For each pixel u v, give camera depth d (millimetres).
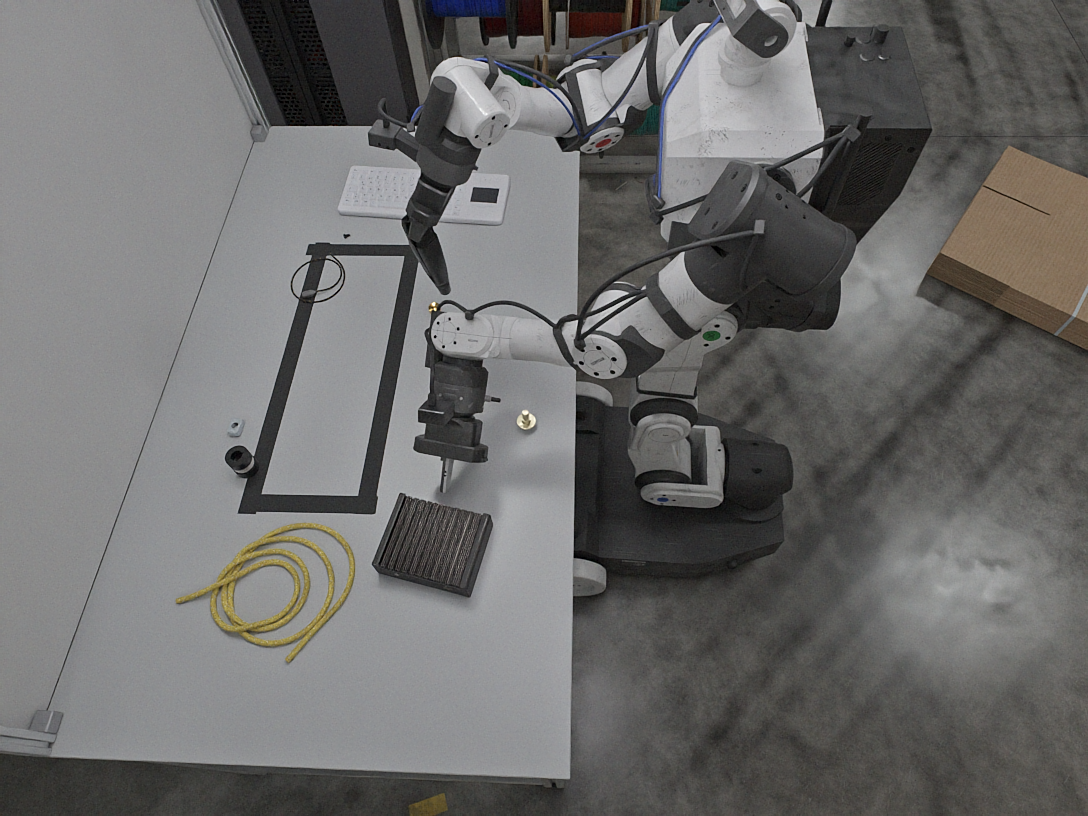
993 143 2808
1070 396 2215
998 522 2014
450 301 1096
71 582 1122
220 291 1487
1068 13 3228
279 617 1128
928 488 2073
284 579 1167
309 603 1145
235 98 1632
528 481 1243
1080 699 1773
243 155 1676
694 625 1895
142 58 1282
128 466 1262
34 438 1040
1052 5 3264
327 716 1058
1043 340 2325
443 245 1534
